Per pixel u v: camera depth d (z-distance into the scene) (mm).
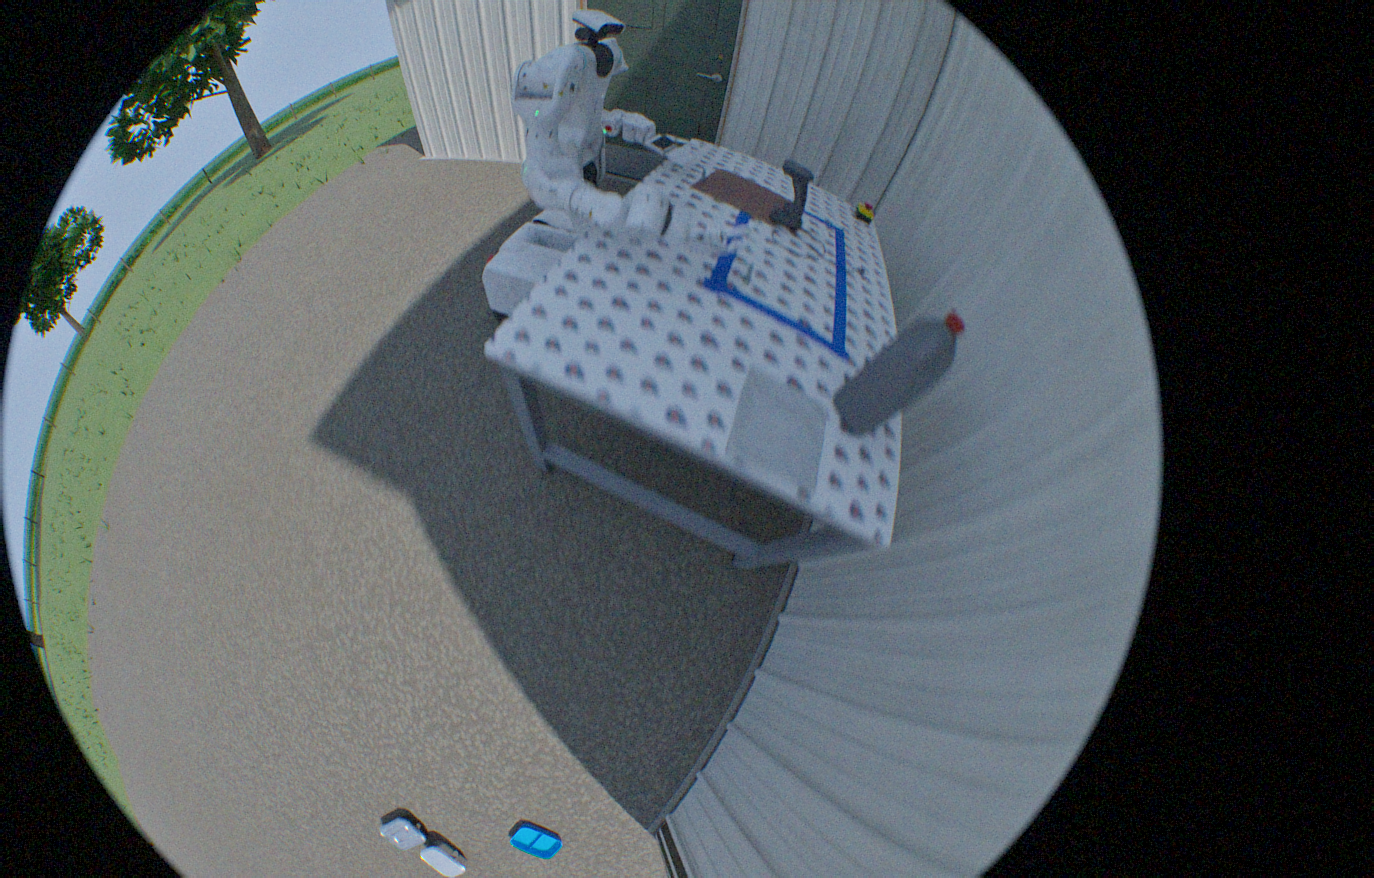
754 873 338
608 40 562
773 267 745
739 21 724
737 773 735
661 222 589
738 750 822
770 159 1509
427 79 1663
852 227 885
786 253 774
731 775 751
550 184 681
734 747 853
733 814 590
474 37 1242
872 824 224
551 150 663
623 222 631
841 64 659
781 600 1131
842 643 712
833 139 1129
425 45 1306
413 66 1522
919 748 273
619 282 706
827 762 472
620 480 1081
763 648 1069
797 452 556
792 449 558
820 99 953
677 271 723
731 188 906
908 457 767
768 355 637
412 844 690
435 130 2221
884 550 724
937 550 522
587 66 525
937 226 701
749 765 718
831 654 730
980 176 344
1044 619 148
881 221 1256
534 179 692
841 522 520
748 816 541
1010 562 286
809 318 681
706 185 903
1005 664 196
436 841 741
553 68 466
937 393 677
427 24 1091
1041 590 182
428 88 1760
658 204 567
